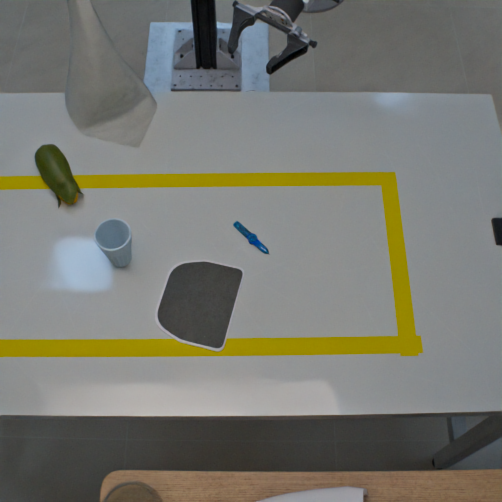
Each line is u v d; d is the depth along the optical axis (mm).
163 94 1471
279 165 1382
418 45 2564
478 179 1374
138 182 1355
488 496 1039
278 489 1042
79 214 1316
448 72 2497
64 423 1833
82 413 1124
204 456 1797
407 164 1389
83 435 1818
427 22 2628
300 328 1207
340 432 1835
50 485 1750
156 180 1358
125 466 1779
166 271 1259
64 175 1294
